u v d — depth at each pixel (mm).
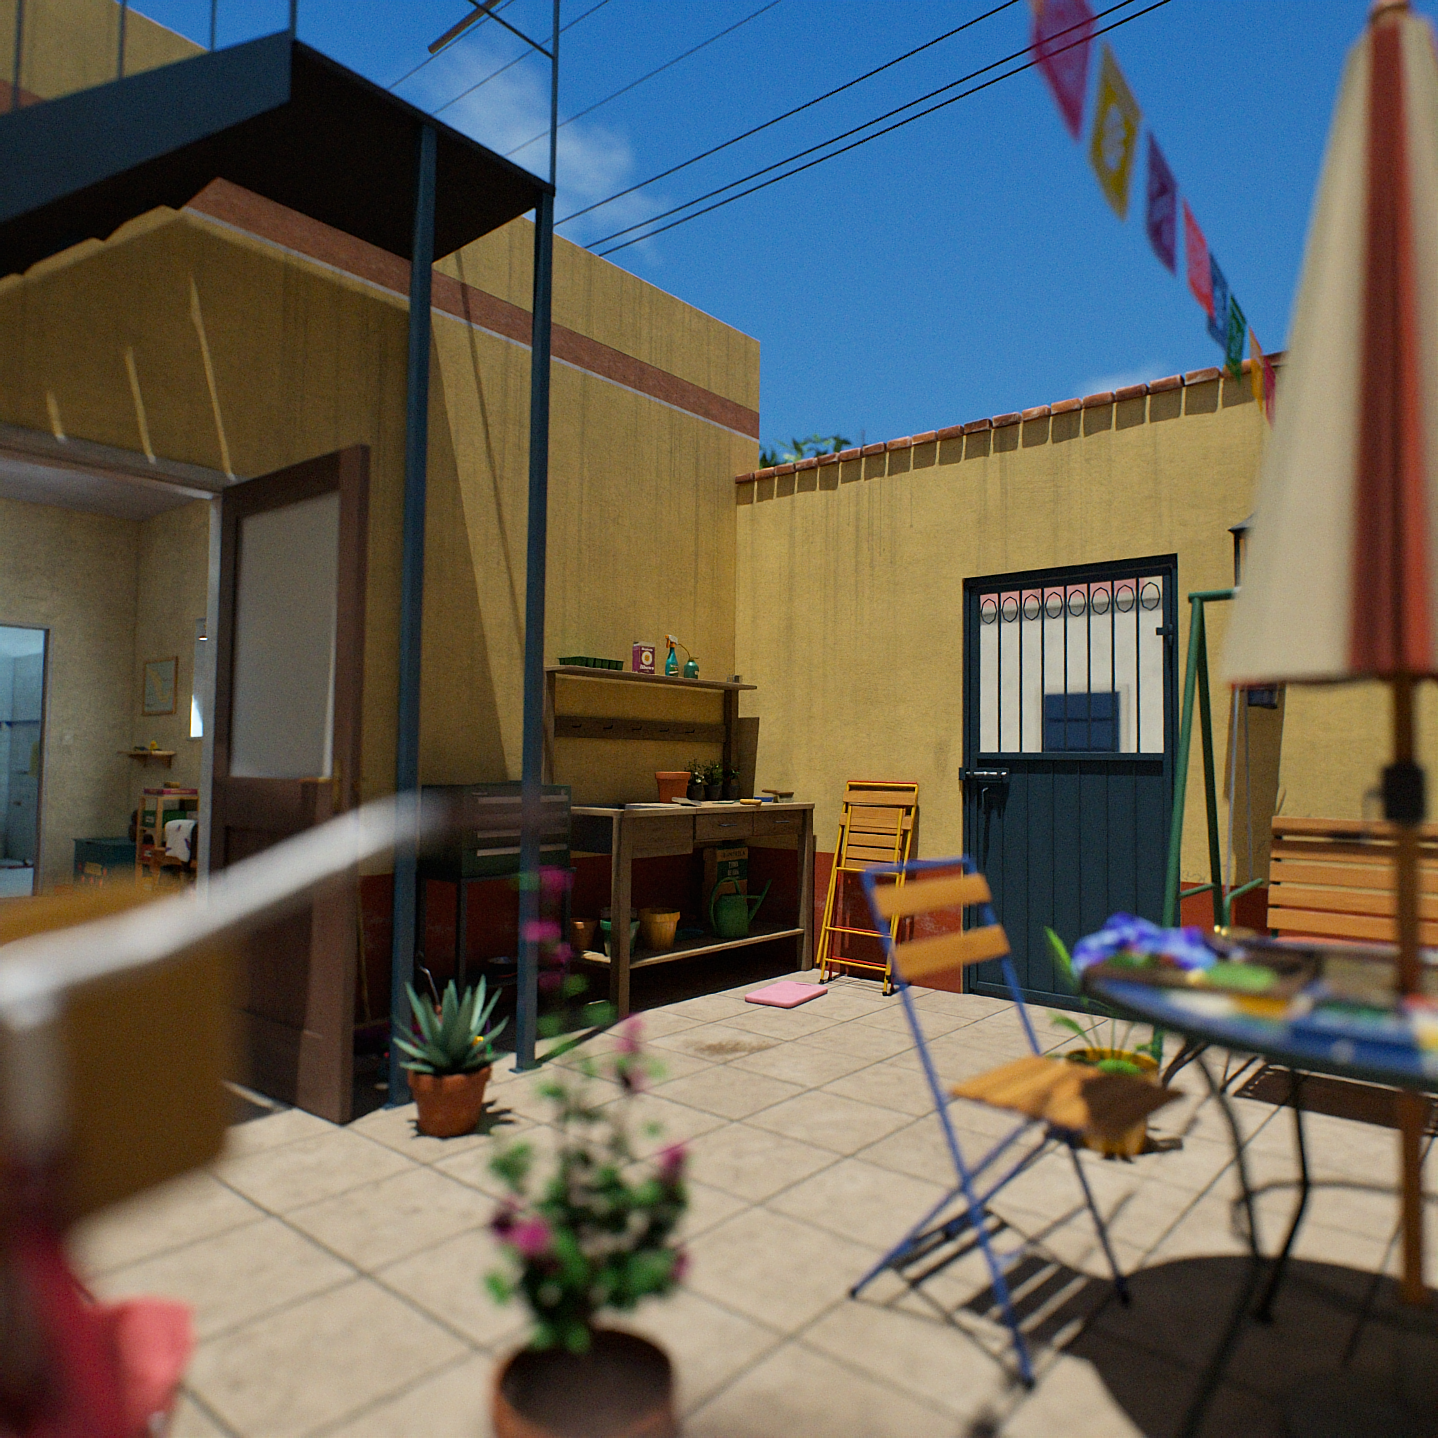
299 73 3035
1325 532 1601
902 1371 1798
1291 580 1597
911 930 4962
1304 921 3548
